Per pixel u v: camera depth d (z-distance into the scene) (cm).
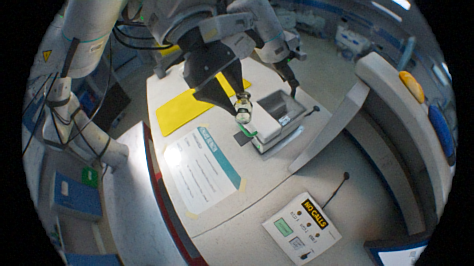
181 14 9.3
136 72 284.6
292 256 21.7
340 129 15.1
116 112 159.7
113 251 50.3
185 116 54.3
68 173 54.2
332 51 277.0
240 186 37.5
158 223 29.2
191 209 33.9
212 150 44.9
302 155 27.8
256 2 15.9
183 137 48.8
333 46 312.7
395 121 19.3
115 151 36.9
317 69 203.7
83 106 108.2
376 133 26.0
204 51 14.8
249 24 12.8
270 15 19.1
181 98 61.7
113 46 317.6
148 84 78.1
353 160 37.2
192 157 43.8
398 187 17.6
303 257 19.7
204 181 38.9
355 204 28.0
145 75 252.1
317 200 32.2
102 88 219.2
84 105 109.5
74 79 130.4
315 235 22.3
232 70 19.9
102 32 5.5
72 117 14.5
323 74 194.0
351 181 33.0
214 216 32.7
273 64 34.4
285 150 42.9
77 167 79.7
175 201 35.2
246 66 75.0
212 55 16.0
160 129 51.6
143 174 38.9
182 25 11.3
